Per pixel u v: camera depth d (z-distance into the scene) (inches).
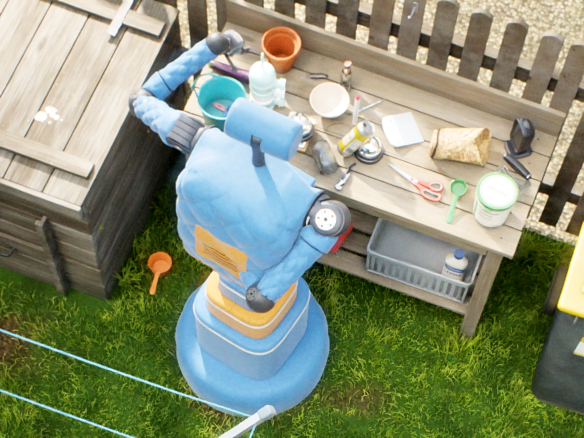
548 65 168.34
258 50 176.25
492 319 200.17
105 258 188.72
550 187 194.85
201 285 193.35
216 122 169.04
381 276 191.44
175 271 200.27
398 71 173.57
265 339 177.85
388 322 199.19
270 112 143.72
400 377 196.35
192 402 193.49
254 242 149.48
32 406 190.81
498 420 194.12
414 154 172.17
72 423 191.54
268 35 172.19
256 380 187.45
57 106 171.40
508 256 168.54
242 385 187.10
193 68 161.74
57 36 174.87
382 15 171.36
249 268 154.83
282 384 187.61
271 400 188.28
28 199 168.93
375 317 199.36
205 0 182.89
